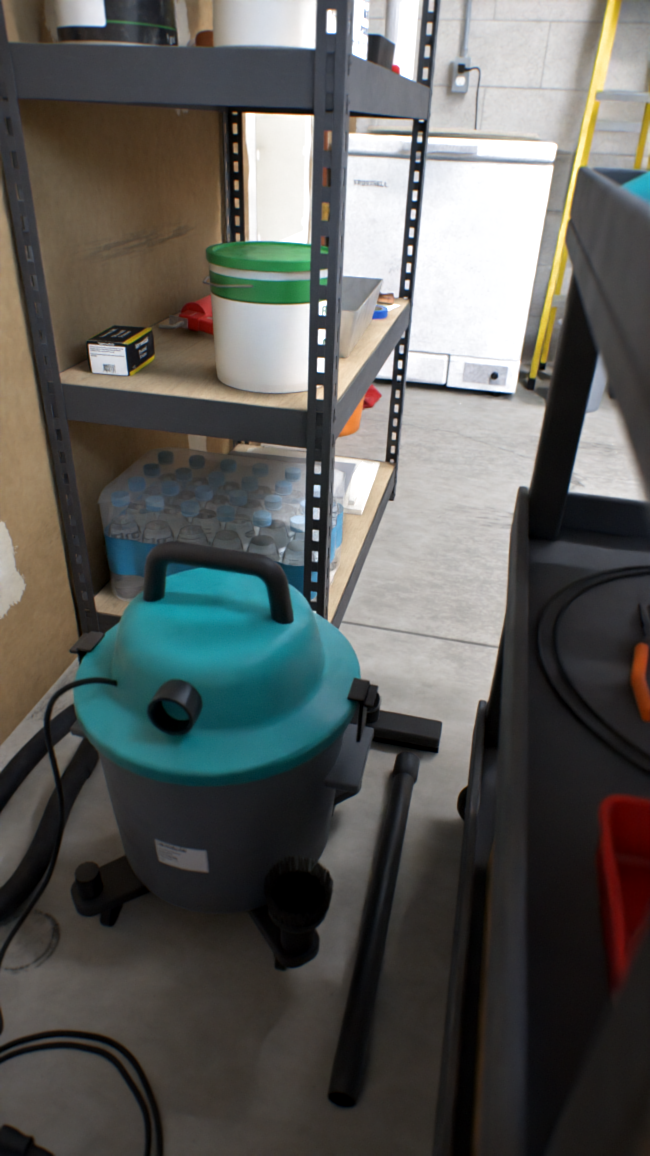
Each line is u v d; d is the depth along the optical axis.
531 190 2.456
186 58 0.874
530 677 0.647
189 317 1.379
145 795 0.773
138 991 0.868
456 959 0.729
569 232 0.692
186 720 0.740
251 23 0.887
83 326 1.249
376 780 1.161
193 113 1.533
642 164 2.819
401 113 1.254
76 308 1.221
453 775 1.176
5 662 1.175
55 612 1.299
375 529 1.758
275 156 2.066
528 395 2.887
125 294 1.371
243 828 0.788
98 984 0.874
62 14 0.943
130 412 1.128
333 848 1.049
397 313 1.637
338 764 0.856
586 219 0.542
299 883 0.848
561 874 0.476
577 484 2.170
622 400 0.282
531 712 0.608
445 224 2.566
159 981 0.879
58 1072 0.792
